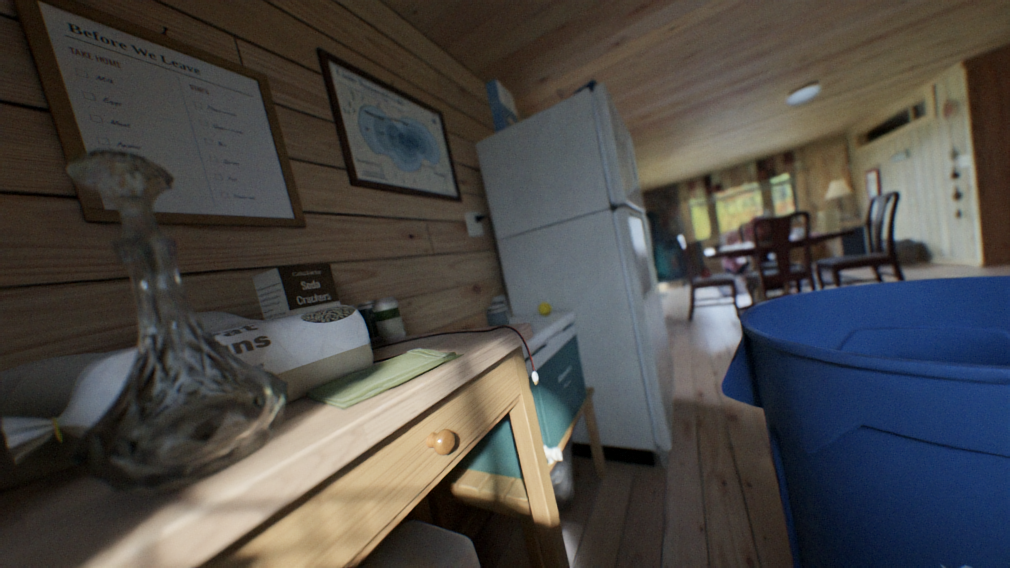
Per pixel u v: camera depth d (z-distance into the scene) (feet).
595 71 6.351
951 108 10.681
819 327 2.839
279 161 2.557
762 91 9.113
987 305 2.255
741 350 2.385
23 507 0.899
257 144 2.445
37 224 1.569
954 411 1.306
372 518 1.102
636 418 4.402
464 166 4.918
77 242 1.665
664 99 8.281
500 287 5.316
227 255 2.203
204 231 2.116
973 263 10.883
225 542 0.717
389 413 1.131
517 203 4.699
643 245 4.958
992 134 10.029
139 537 0.635
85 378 0.998
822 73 8.751
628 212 4.012
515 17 4.575
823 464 1.873
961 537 1.411
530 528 2.660
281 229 2.526
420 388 1.270
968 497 1.365
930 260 12.769
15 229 1.515
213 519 0.705
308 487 0.877
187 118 2.107
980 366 1.215
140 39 1.967
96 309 1.686
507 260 4.960
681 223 21.856
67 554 0.629
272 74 2.641
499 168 4.740
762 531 3.236
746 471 4.059
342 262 2.995
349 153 3.108
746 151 16.391
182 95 2.102
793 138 15.720
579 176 4.188
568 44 5.387
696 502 3.752
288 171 2.587
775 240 9.266
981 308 2.281
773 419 2.194
